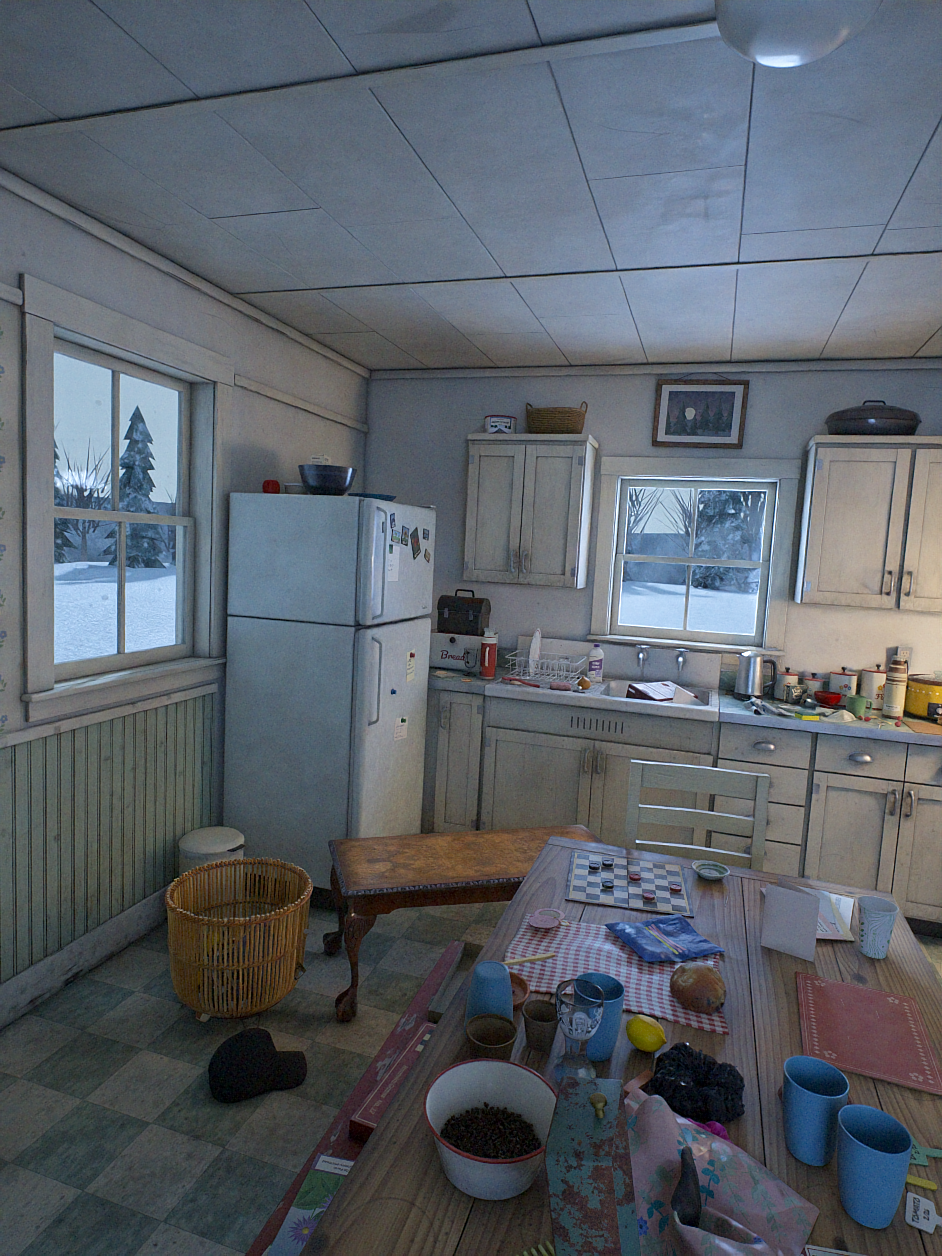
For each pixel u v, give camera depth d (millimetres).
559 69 1574
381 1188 971
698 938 1651
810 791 3313
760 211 2158
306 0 1409
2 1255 1631
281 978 2376
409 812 3637
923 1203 989
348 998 2488
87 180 2185
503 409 4192
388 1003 2597
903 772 3175
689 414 3880
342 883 2501
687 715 3390
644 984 1460
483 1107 1095
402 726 3461
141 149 1992
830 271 2566
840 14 1102
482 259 2624
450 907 3312
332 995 2625
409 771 3593
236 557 3205
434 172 2032
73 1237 1681
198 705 3165
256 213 2351
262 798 3260
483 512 3949
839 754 3246
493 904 3361
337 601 3074
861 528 3409
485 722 3754
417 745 3667
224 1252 1664
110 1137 1962
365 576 3026
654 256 2519
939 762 3130
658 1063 1203
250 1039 2163
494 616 4302
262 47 1550
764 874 2015
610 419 4018
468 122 1786
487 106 1718
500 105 1711
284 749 3207
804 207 2120
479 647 4033
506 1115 1078
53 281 2340
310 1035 2408
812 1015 1386
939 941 3239
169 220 2435
